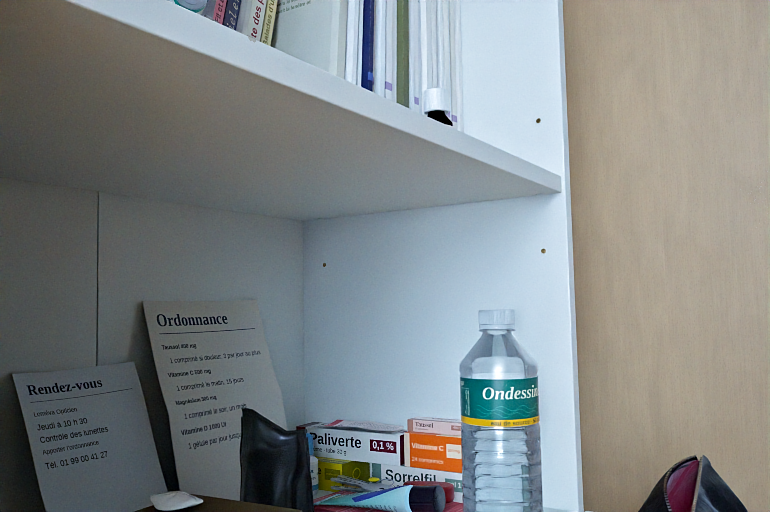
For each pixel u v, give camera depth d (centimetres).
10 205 53.8
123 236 62.3
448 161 50.8
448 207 73.0
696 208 116.0
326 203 70.0
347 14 57.1
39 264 55.5
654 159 120.0
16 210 54.2
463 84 72.8
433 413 72.8
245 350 71.8
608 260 123.4
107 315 60.4
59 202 57.3
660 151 119.5
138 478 57.5
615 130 123.8
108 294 60.7
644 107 121.3
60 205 57.3
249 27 55.1
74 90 32.9
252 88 33.1
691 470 90.0
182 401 62.5
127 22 25.4
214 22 29.1
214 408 65.3
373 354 77.2
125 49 27.9
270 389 72.1
